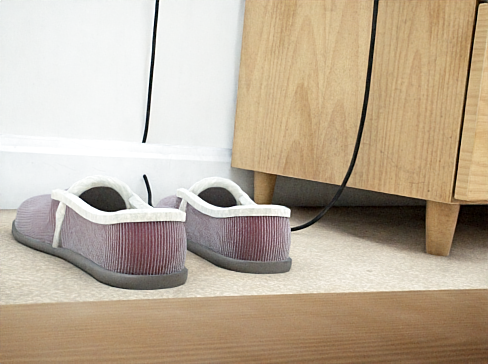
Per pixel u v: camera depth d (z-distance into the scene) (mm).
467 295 319
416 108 784
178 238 533
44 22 881
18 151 865
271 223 611
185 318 239
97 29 928
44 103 894
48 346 200
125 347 204
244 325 237
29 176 877
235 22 1074
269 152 1000
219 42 1059
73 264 579
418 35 784
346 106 874
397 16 810
